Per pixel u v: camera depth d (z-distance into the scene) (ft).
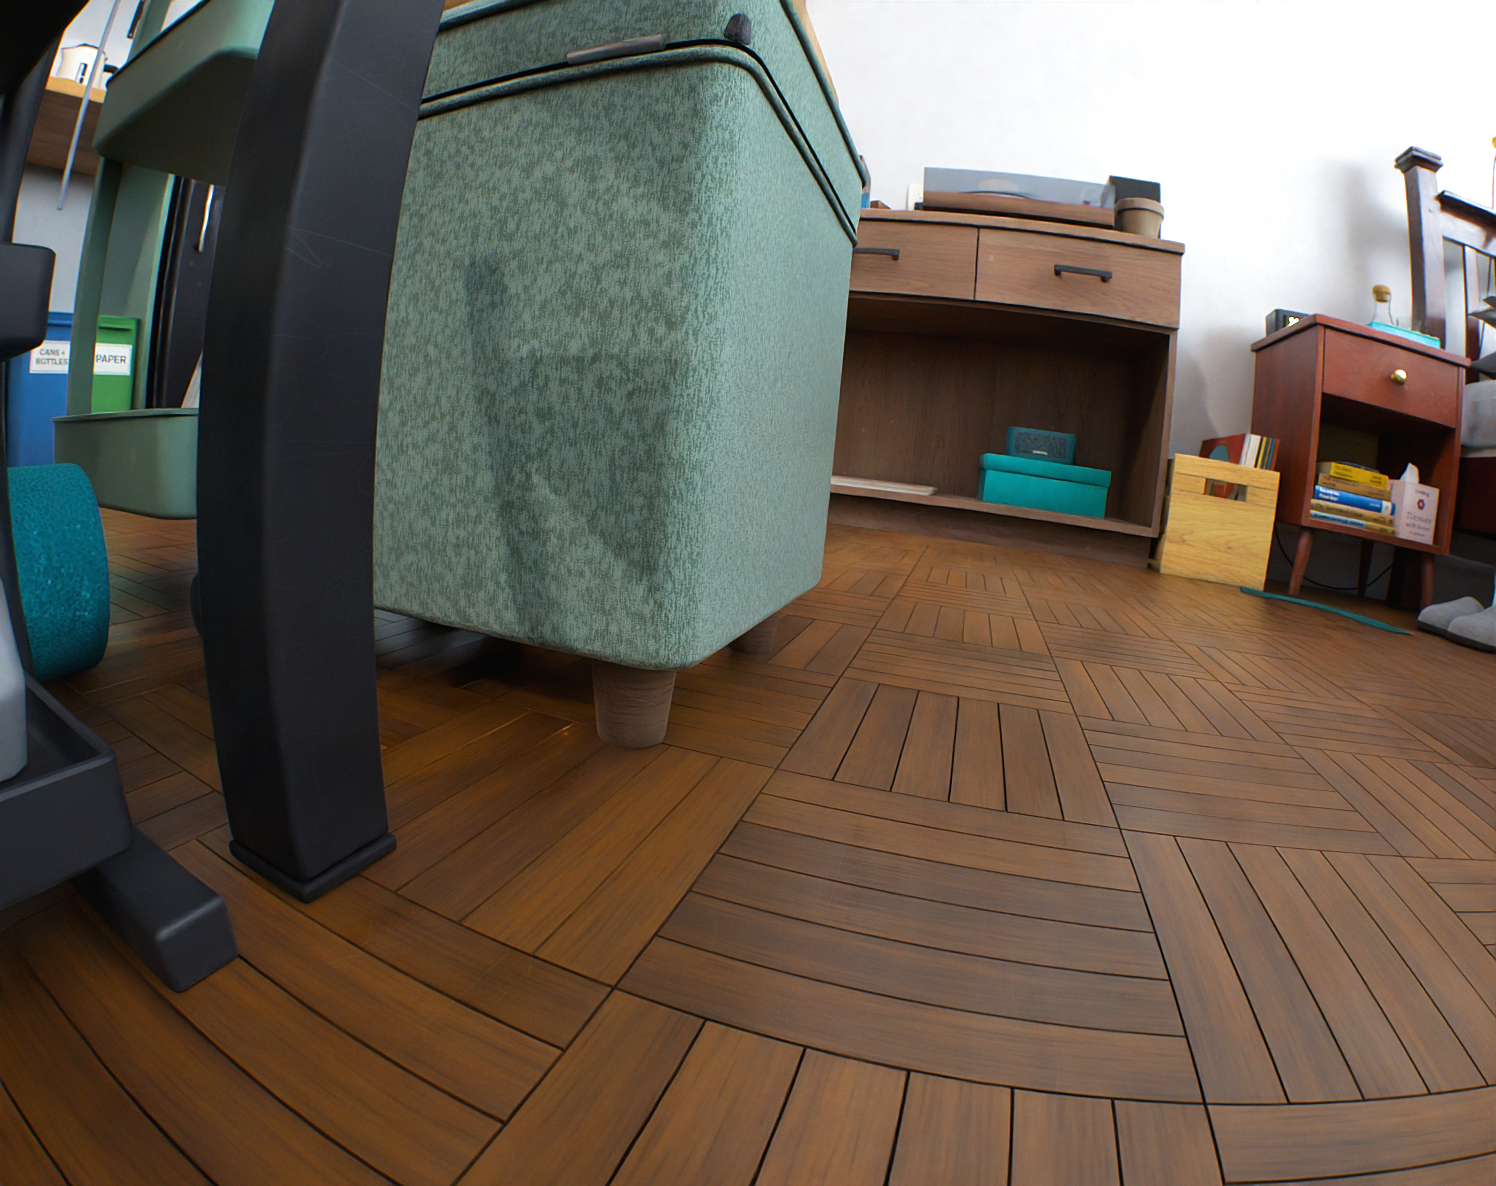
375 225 0.520
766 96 0.832
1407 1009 0.427
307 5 0.406
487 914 0.594
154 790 0.646
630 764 0.961
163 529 2.407
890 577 2.880
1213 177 4.773
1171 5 4.501
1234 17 4.312
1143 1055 0.451
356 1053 0.394
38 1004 0.300
